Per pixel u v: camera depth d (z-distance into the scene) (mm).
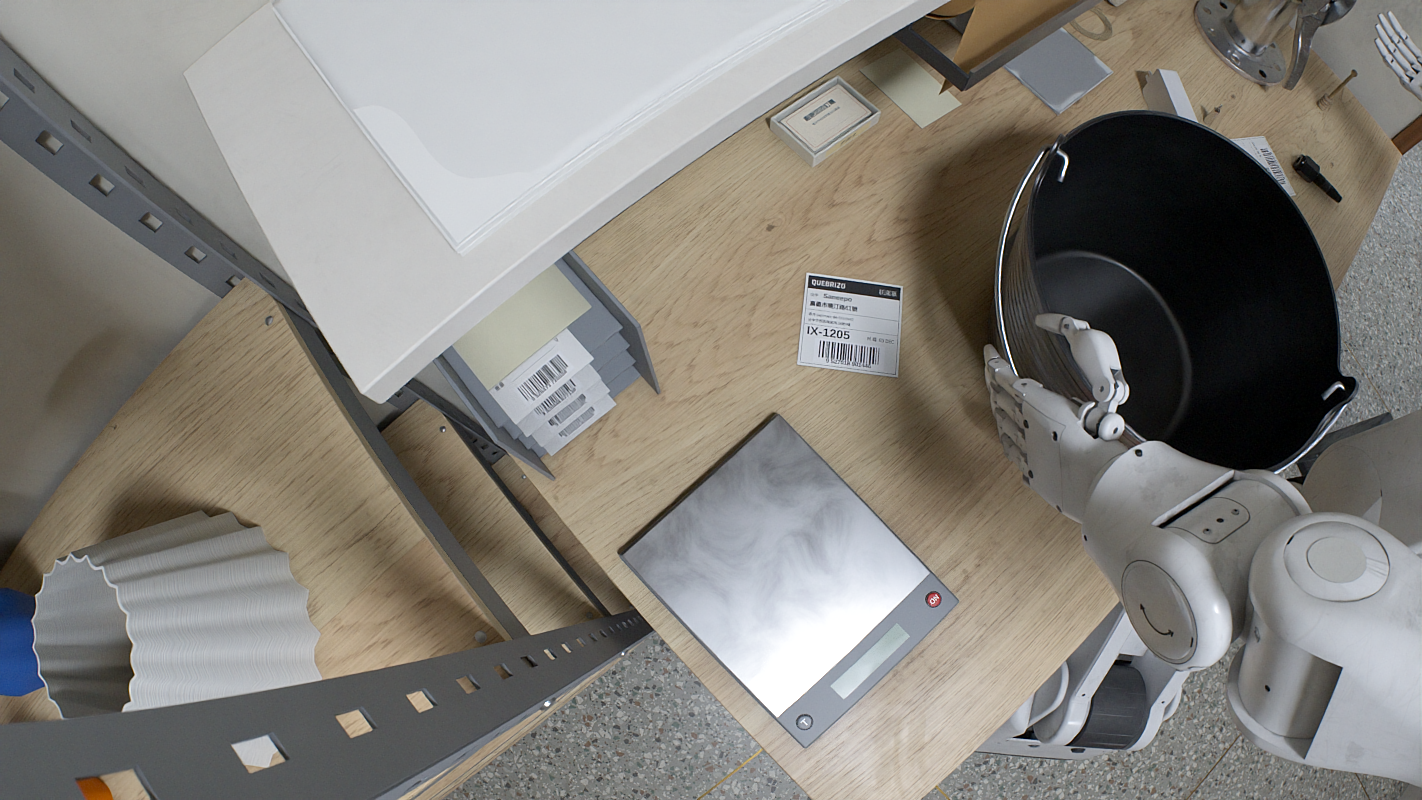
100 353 371
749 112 276
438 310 248
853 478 700
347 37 265
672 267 746
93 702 286
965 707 651
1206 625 277
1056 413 421
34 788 63
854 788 635
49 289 299
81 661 292
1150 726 1044
